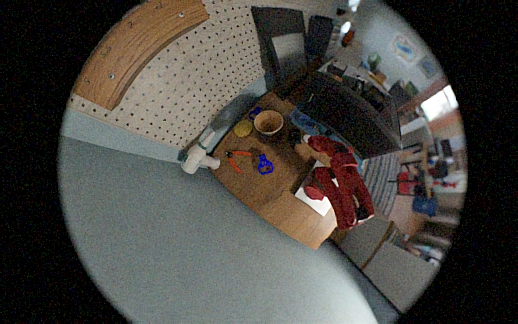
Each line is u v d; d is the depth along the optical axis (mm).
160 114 116
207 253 100
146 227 53
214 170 372
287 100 375
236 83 235
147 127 102
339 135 297
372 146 190
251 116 385
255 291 69
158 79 65
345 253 381
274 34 117
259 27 83
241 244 171
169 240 70
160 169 164
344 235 479
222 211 248
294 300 59
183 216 130
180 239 87
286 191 320
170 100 118
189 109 177
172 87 101
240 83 247
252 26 80
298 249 268
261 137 336
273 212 315
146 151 133
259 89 369
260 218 369
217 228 173
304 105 305
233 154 362
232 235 183
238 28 74
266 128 332
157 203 99
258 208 325
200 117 226
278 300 58
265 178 337
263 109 383
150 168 132
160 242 56
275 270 133
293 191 317
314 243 267
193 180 266
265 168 343
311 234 278
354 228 482
